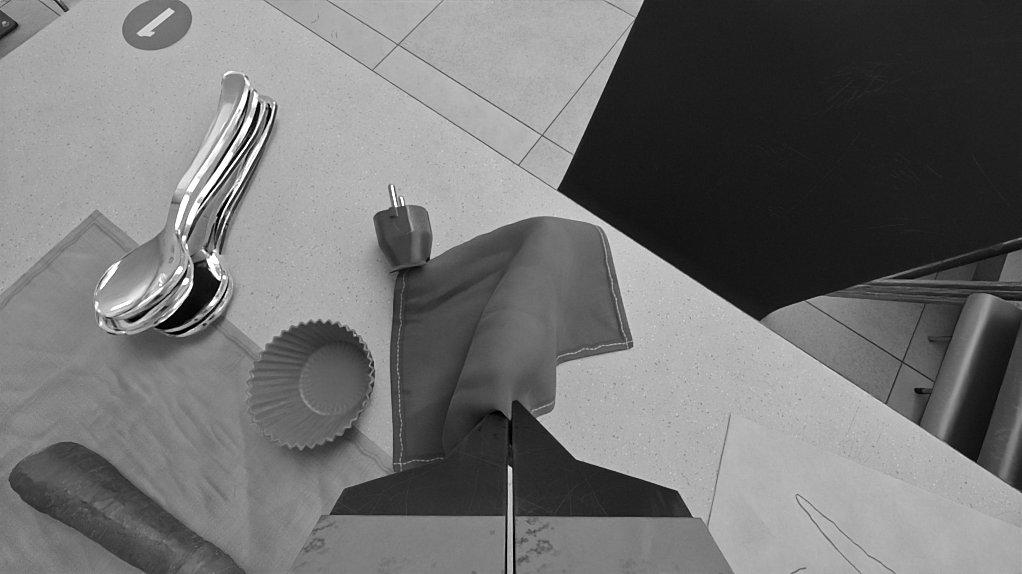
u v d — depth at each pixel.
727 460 0.199
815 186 0.336
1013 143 0.239
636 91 0.364
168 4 0.275
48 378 0.202
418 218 0.201
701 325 0.219
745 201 0.391
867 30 0.237
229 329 0.212
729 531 0.190
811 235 0.376
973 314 0.533
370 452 0.196
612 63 1.177
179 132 0.246
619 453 0.199
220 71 0.260
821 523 0.191
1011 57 0.212
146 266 0.192
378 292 0.220
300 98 0.255
